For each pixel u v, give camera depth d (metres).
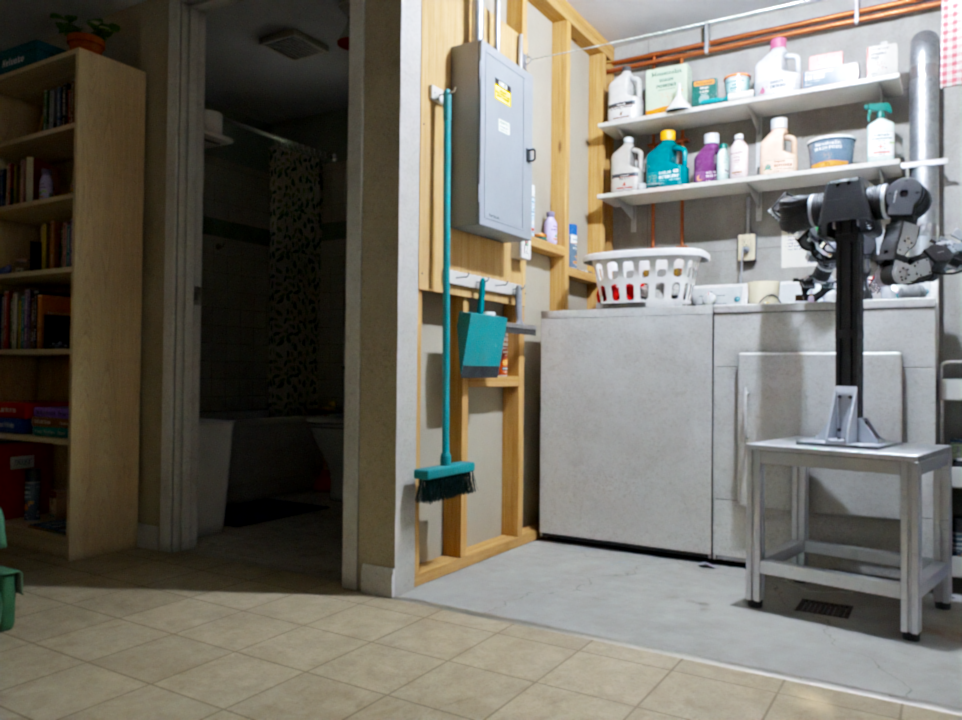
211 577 2.506
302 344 4.515
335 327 4.757
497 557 2.818
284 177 4.420
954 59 2.246
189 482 2.887
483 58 2.515
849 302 2.244
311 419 3.897
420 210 2.421
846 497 2.496
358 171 2.398
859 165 3.015
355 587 2.371
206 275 4.642
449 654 1.846
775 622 2.110
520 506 3.006
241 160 4.879
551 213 3.294
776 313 2.648
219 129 3.153
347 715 1.513
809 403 2.559
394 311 2.330
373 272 2.375
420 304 2.441
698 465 2.771
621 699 1.601
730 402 2.722
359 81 2.403
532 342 3.253
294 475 4.252
